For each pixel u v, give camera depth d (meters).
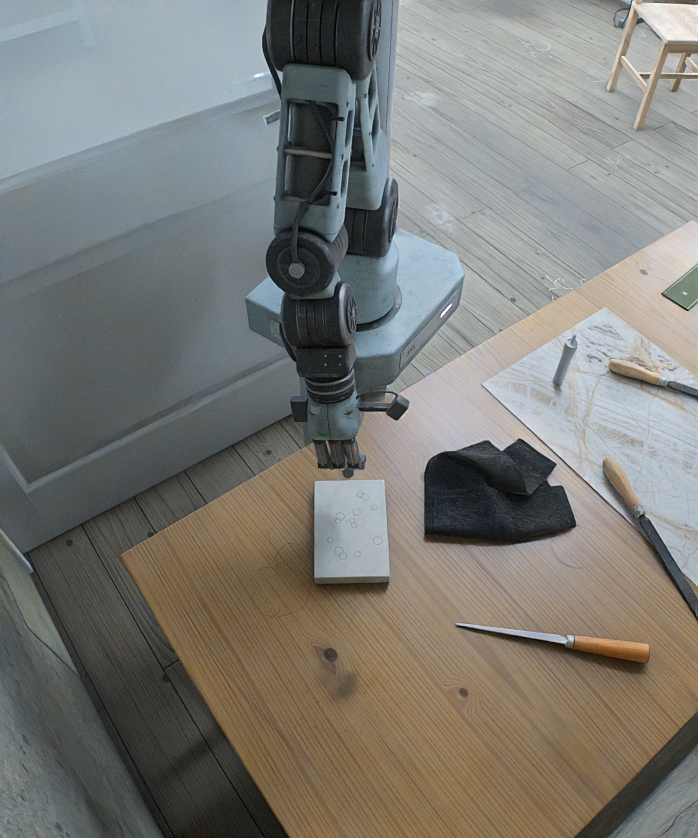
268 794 0.760
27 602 1.515
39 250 1.261
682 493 1.011
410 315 1.134
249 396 1.947
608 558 0.948
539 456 1.043
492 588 0.919
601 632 0.883
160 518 1.910
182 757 1.533
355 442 0.846
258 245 1.585
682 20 2.976
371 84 0.762
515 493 0.992
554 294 2.492
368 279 1.056
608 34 3.878
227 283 1.609
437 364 2.274
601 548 0.957
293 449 2.060
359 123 0.784
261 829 1.446
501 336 1.203
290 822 0.743
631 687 0.839
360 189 0.885
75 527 1.886
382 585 0.920
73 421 1.614
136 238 1.383
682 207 2.844
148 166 1.278
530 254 2.626
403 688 0.837
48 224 1.236
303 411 0.857
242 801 1.480
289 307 0.761
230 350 1.775
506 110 3.287
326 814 0.749
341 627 0.884
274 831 1.444
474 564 0.940
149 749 1.541
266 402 2.014
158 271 1.466
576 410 1.103
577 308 1.250
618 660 0.860
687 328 1.226
